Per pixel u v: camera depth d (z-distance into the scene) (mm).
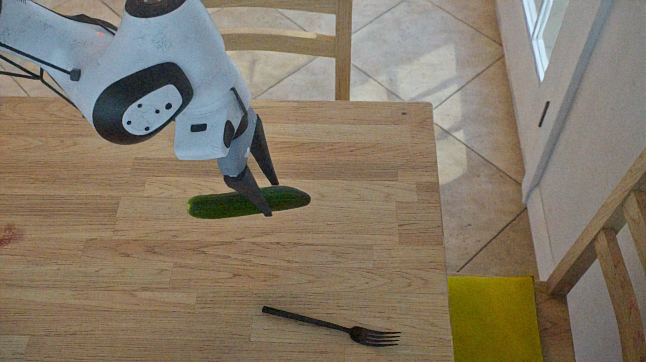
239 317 1000
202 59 746
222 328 990
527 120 2106
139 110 720
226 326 992
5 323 1000
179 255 1065
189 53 733
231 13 2584
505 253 1931
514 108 2264
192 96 763
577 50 1586
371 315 998
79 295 1026
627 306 1058
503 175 2098
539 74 2007
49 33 748
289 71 2389
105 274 1047
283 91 2331
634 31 1321
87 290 1031
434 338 975
